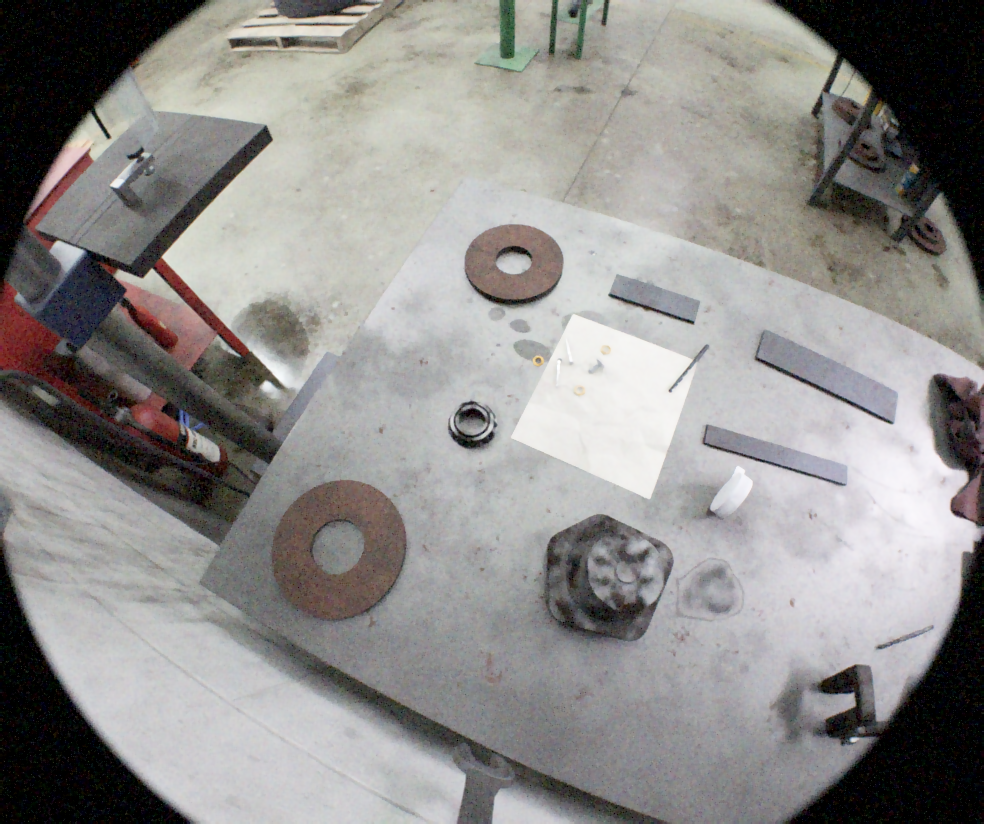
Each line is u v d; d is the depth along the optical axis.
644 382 0.540
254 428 1.081
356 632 0.439
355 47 2.558
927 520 0.457
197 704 0.296
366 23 2.584
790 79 2.351
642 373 0.545
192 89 2.503
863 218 1.852
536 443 0.513
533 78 2.315
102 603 0.359
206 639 0.425
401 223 1.878
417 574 0.460
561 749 0.391
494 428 0.519
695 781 0.372
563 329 0.575
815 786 0.356
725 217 1.848
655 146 2.048
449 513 0.485
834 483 0.481
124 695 0.249
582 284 0.603
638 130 2.102
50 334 0.915
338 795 0.274
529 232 0.630
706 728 0.391
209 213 1.972
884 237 1.805
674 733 0.392
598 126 2.118
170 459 0.482
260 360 1.627
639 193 1.913
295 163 2.084
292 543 0.470
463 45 2.501
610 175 1.964
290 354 1.632
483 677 0.419
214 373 1.612
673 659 0.419
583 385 0.541
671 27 2.593
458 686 0.417
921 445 0.494
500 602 0.447
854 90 2.366
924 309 1.642
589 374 0.546
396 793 0.313
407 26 2.650
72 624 0.288
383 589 0.449
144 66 2.823
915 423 0.506
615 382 0.541
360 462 0.511
